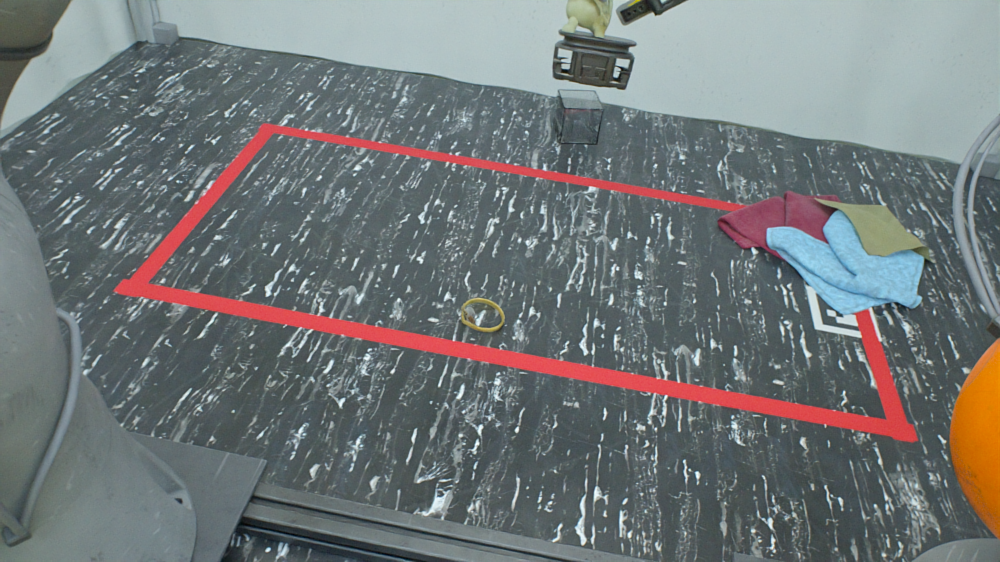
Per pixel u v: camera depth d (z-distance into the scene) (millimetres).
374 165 1270
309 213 1148
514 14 1447
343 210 1162
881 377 984
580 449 849
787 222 1217
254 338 935
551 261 1111
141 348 904
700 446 868
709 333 1021
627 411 899
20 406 420
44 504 496
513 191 1248
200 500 704
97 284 983
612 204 1245
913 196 1362
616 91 1516
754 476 841
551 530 766
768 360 990
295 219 1133
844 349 1021
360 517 714
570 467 829
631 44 839
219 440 812
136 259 1029
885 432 910
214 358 903
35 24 378
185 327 938
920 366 1008
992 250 1248
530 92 1641
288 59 1559
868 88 1429
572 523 774
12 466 446
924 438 908
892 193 1363
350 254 1080
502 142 1371
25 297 404
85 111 1324
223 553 669
